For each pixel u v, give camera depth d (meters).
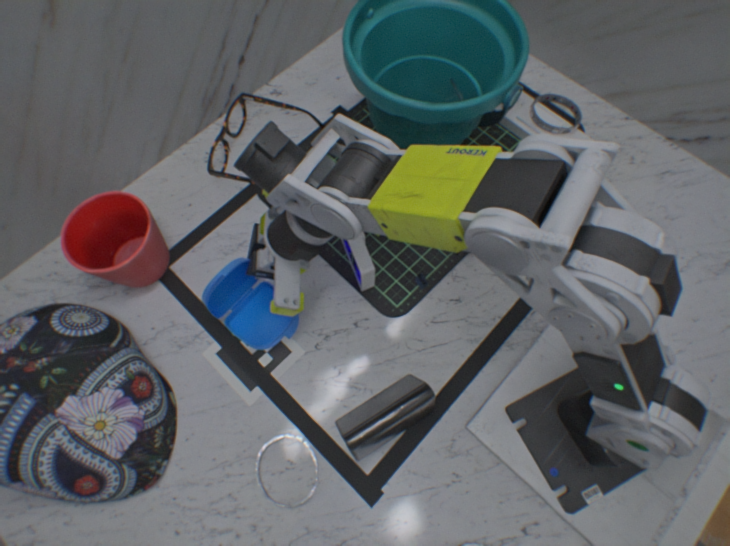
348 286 0.614
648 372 0.365
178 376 0.568
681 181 0.679
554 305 0.288
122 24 0.518
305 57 0.778
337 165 0.371
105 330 0.496
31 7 0.443
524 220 0.255
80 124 0.559
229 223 0.652
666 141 0.708
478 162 0.303
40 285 0.616
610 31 0.657
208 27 0.604
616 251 0.269
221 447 0.536
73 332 0.476
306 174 0.384
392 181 0.336
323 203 0.353
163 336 0.588
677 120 0.677
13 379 0.444
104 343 0.485
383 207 0.323
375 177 0.361
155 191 0.673
